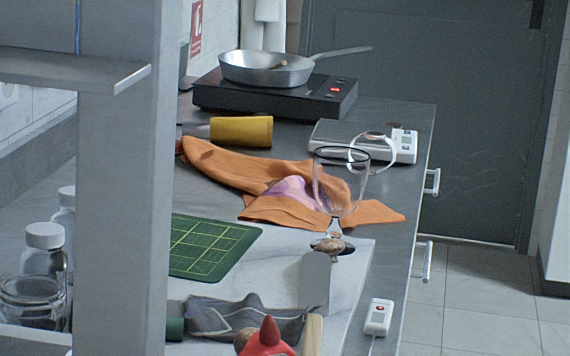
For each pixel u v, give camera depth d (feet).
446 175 13.990
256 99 7.949
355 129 7.387
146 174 1.014
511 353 11.074
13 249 5.085
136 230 1.033
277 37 11.682
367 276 5.127
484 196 13.982
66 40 0.986
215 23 10.456
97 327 1.071
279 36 11.681
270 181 6.243
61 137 6.353
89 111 1.006
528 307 12.286
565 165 12.036
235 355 4.046
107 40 0.983
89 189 1.029
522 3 13.206
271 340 3.646
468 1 13.312
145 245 1.037
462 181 13.976
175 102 1.061
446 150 13.894
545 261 12.664
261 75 7.994
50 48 0.991
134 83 0.990
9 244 5.142
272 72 7.978
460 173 13.950
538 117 13.508
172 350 4.042
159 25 0.973
